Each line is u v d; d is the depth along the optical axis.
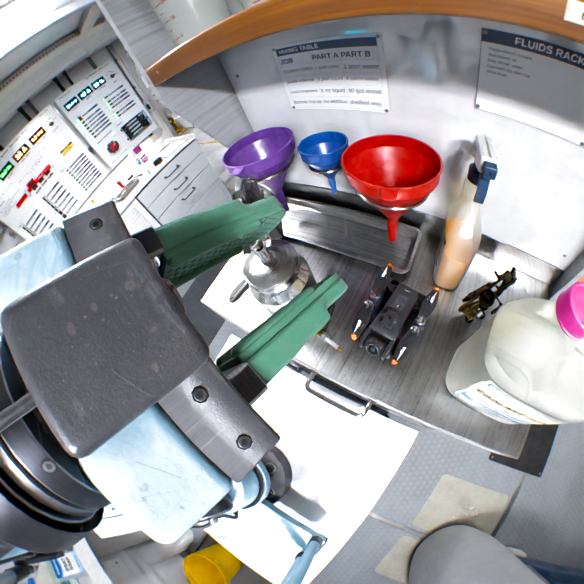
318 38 0.232
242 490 0.289
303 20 0.125
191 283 1.962
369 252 0.511
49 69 0.550
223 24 0.146
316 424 0.462
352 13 0.106
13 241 0.960
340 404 0.440
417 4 0.078
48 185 1.010
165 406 0.052
